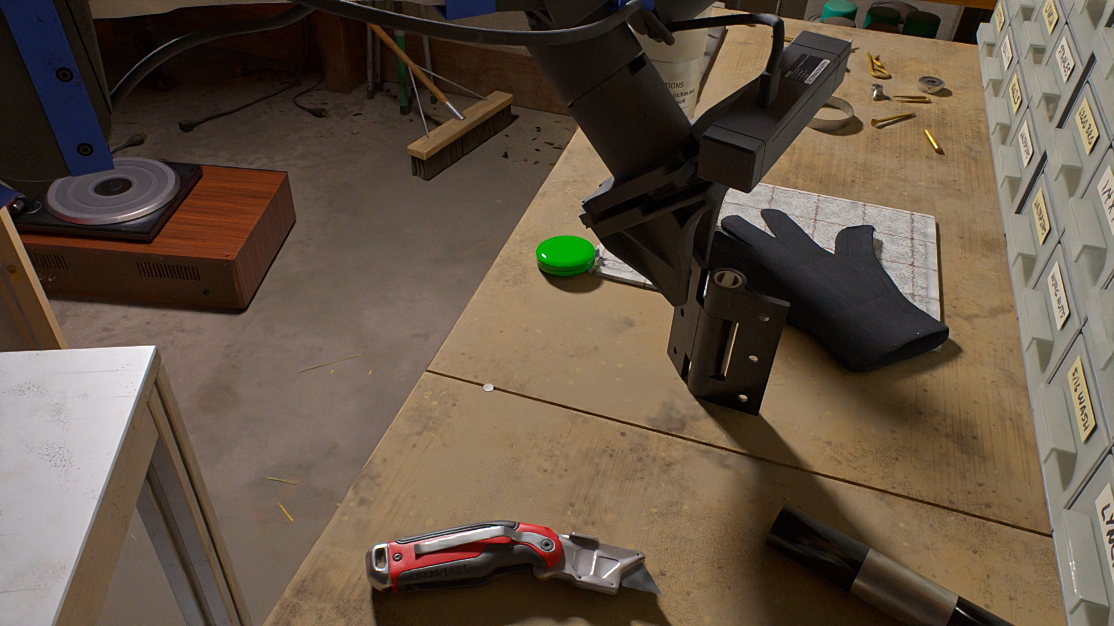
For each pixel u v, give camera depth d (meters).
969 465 0.572
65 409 0.582
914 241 0.763
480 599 0.481
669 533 0.520
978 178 0.860
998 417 0.607
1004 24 1.063
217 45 3.119
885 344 0.645
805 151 0.890
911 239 0.766
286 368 1.884
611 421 0.588
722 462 0.564
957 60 1.081
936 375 0.637
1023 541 0.527
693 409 0.600
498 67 2.818
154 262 1.960
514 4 0.440
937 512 0.541
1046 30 0.860
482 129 2.657
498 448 0.565
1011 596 0.498
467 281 2.147
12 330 1.631
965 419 0.604
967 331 0.678
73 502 0.525
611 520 0.525
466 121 2.583
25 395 0.591
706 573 0.500
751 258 0.727
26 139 0.365
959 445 0.585
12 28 0.337
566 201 0.799
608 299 0.690
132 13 0.369
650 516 0.529
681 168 0.479
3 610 0.471
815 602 0.489
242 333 1.965
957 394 0.623
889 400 0.615
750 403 0.593
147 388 0.612
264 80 2.951
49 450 0.555
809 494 0.547
